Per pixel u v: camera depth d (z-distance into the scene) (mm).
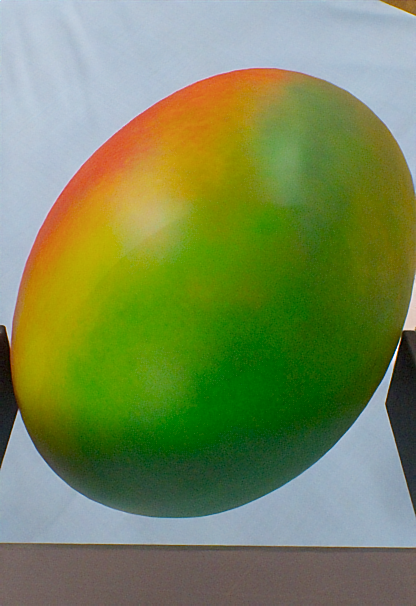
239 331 76
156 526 310
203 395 76
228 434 79
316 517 304
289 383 80
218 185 85
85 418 83
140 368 77
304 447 90
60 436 87
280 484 98
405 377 108
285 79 107
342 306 84
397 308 99
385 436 318
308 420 85
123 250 83
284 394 80
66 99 452
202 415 77
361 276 88
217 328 76
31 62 474
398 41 443
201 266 78
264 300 77
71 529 314
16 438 339
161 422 77
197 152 90
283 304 78
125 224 85
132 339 78
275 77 108
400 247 99
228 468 84
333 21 459
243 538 303
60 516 317
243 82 106
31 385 91
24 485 327
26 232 401
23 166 427
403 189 105
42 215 406
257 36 461
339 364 85
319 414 86
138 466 82
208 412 77
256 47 456
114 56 467
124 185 90
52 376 86
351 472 312
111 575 57
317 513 305
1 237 402
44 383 87
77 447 86
